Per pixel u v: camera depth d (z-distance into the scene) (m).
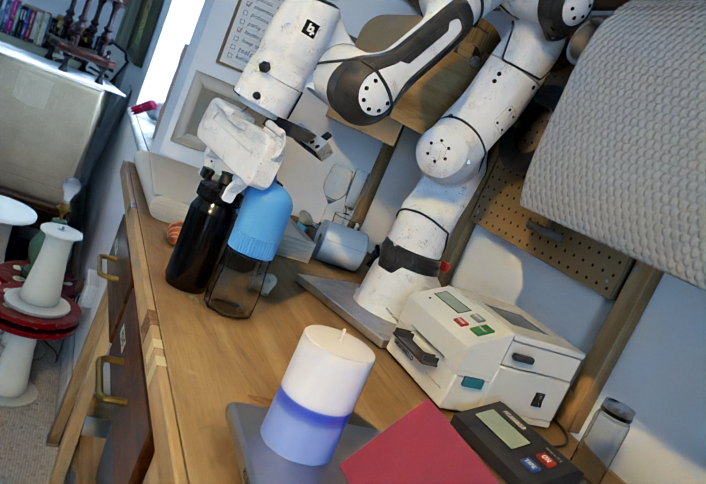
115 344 1.035
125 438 0.781
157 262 1.079
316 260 1.552
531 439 0.870
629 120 0.742
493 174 1.477
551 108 1.321
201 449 0.619
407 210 1.226
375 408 0.872
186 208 1.344
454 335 0.966
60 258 1.938
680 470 0.938
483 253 1.482
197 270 0.987
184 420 0.656
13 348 1.983
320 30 0.907
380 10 1.911
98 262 1.250
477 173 1.220
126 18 4.082
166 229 1.287
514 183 1.402
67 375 2.079
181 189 1.460
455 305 1.049
